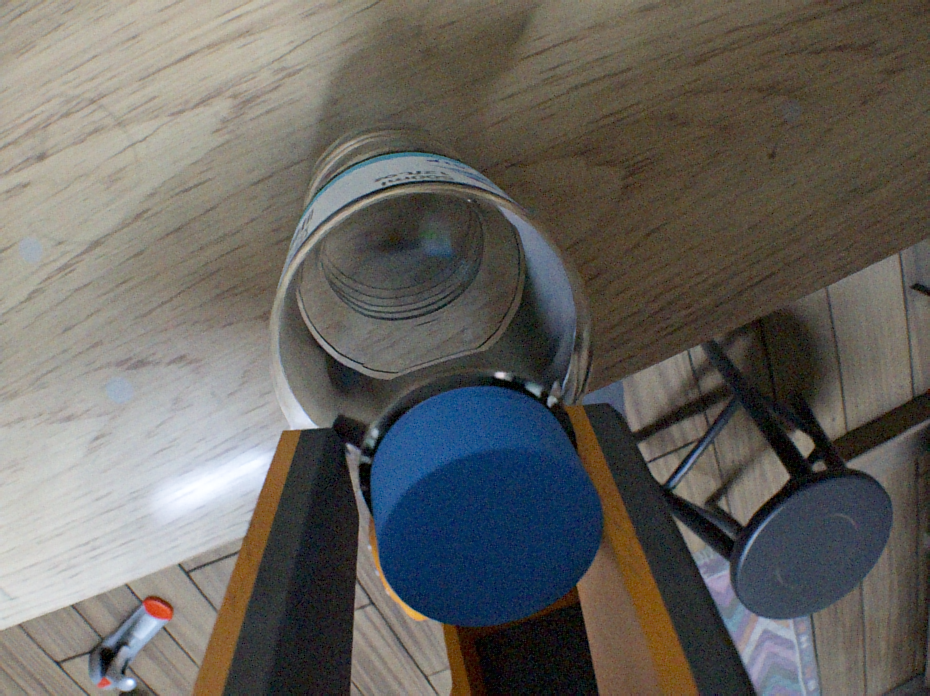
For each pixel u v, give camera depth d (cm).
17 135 23.1
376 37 23.5
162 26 22.4
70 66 22.5
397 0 23.1
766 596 94.1
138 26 22.3
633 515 7.5
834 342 126.1
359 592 134.6
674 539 7.1
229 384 28.1
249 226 25.7
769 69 25.5
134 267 25.7
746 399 104.3
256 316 27.1
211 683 5.8
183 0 22.2
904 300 124.5
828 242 28.8
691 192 27.2
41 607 31.6
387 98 24.4
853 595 155.8
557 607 46.5
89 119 23.3
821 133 26.8
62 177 24.0
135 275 25.8
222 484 29.9
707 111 25.9
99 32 22.2
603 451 8.8
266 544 7.6
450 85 24.5
